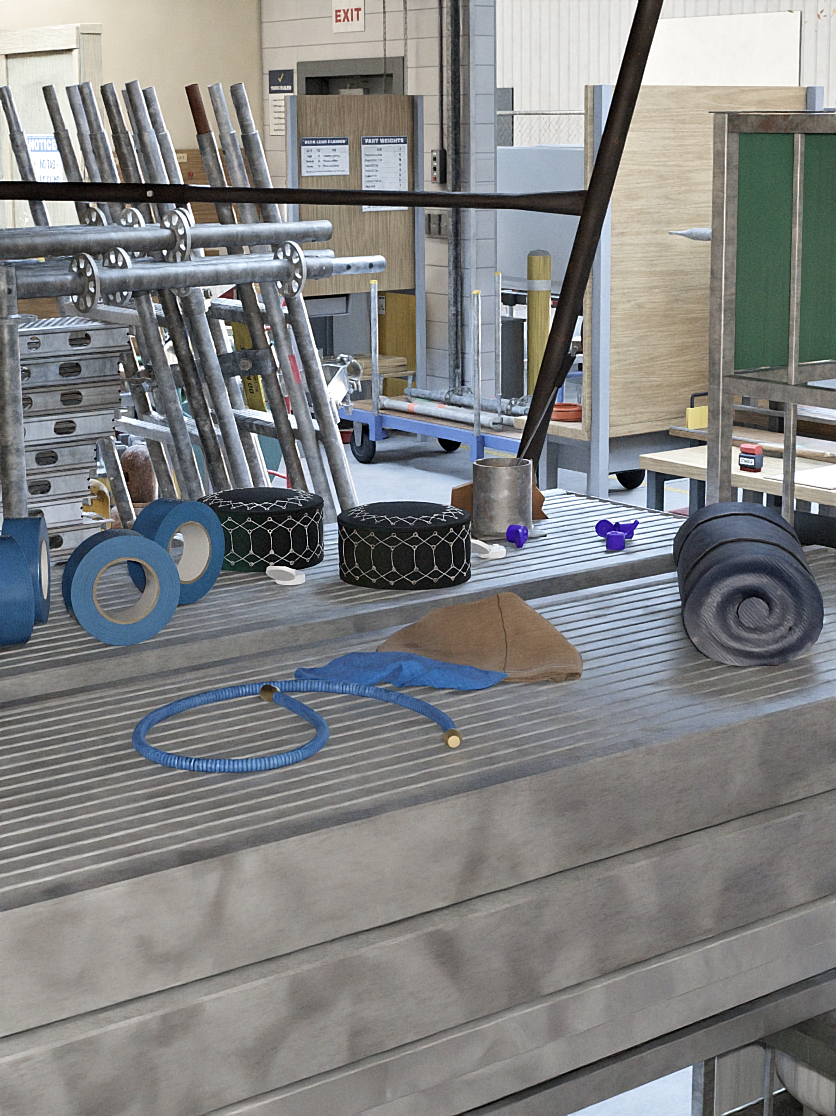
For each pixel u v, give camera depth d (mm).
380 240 10824
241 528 2809
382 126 10705
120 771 1966
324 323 12535
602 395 6119
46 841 1784
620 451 6312
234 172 4644
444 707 2179
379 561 2702
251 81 12504
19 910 1617
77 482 4877
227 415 4735
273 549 2814
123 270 4069
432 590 2717
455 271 11160
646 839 2040
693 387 6406
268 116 12550
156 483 5411
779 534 2449
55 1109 1629
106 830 1811
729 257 3112
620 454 6314
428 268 11425
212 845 1771
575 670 2269
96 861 1735
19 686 2302
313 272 4335
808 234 3245
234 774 1963
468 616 2362
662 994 2038
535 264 11521
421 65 11215
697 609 2312
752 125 3019
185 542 2687
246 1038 1737
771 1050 3279
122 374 7251
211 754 2024
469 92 10897
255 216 4690
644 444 6370
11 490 3859
